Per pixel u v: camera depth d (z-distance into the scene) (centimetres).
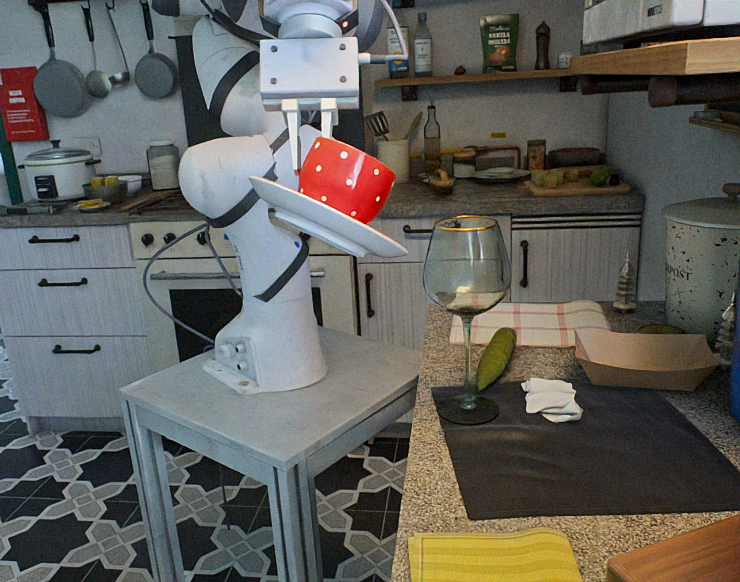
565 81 251.0
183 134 280.0
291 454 86.4
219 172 93.1
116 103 280.0
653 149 193.3
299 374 104.8
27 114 281.8
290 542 89.0
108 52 273.9
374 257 222.2
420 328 227.6
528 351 95.9
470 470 67.9
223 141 95.3
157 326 235.7
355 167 55.2
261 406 99.9
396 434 249.5
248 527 204.3
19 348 253.4
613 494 62.7
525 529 58.8
